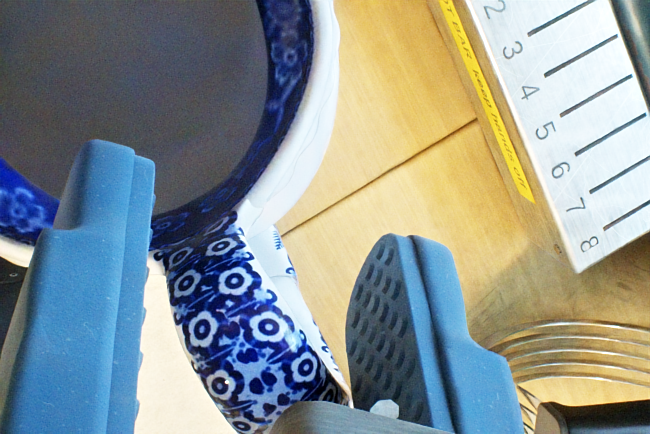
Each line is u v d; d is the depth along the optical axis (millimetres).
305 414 90
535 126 538
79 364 136
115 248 155
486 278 624
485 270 623
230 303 169
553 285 637
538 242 599
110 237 157
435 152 595
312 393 173
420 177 597
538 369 650
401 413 164
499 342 638
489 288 626
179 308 172
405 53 575
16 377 131
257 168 192
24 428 125
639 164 559
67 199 169
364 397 178
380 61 573
